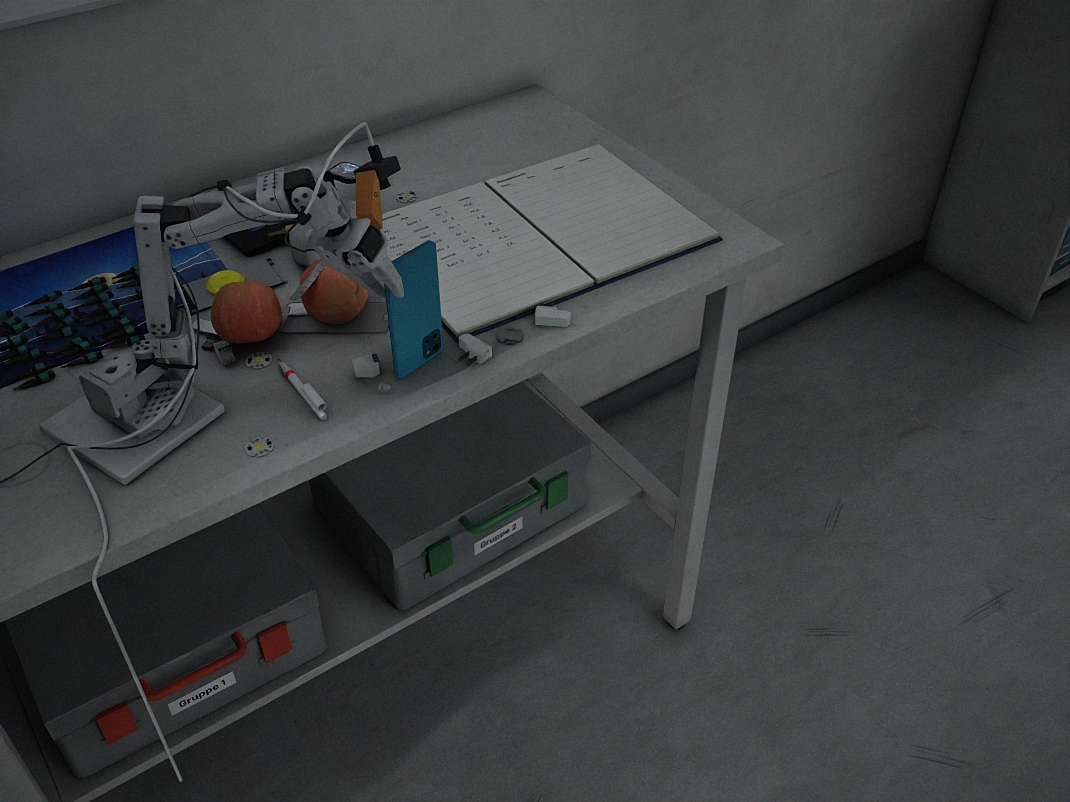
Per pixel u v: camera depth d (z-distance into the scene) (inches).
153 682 59.71
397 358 49.79
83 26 54.06
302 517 75.70
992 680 79.72
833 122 95.95
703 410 67.28
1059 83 98.09
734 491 93.70
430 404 49.52
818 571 87.22
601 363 95.75
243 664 63.33
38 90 54.51
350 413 49.03
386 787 73.36
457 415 74.28
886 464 96.17
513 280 55.87
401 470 70.38
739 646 81.87
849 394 103.07
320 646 66.64
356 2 62.12
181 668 60.39
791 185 97.57
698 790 73.26
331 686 79.19
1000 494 93.52
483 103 71.26
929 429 99.52
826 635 82.63
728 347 64.04
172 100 58.94
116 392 45.76
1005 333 110.02
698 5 78.20
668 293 55.82
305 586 63.37
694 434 69.23
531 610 84.29
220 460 46.80
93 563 42.93
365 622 69.11
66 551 43.02
